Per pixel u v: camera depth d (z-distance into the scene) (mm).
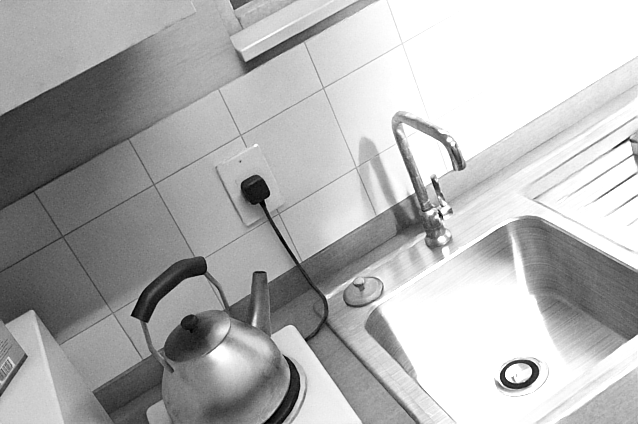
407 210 1440
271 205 1329
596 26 1488
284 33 1239
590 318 1325
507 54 1429
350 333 1271
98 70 1165
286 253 1378
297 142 1320
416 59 1359
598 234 1248
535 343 1326
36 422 929
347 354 1238
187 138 1243
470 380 1313
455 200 1469
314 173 1351
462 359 1358
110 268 1260
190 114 1233
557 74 1488
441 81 1393
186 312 1338
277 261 1376
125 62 1177
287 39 1245
